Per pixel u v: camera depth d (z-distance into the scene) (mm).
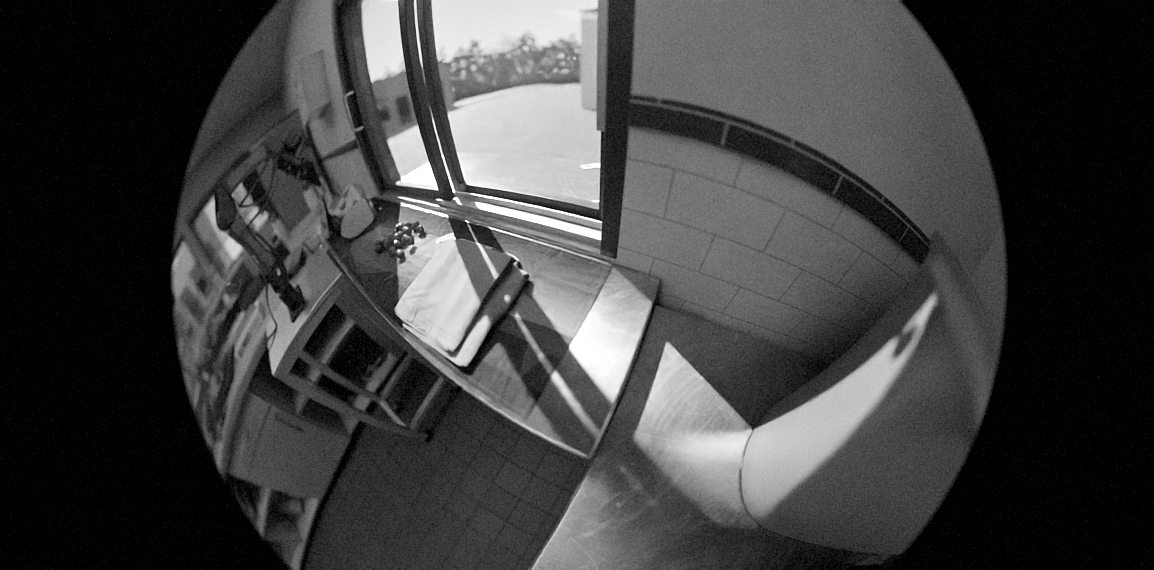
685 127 211
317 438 465
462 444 912
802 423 152
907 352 52
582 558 155
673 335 378
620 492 222
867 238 165
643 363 347
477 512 677
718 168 233
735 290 342
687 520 184
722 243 299
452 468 815
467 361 280
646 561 147
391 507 556
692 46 146
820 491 77
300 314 320
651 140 246
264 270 211
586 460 909
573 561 151
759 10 80
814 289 261
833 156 143
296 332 284
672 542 163
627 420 290
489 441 943
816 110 124
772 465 162
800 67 103
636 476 236
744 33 109
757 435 232
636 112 221
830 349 308
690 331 382
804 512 81
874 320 213
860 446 63
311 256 546
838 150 135
